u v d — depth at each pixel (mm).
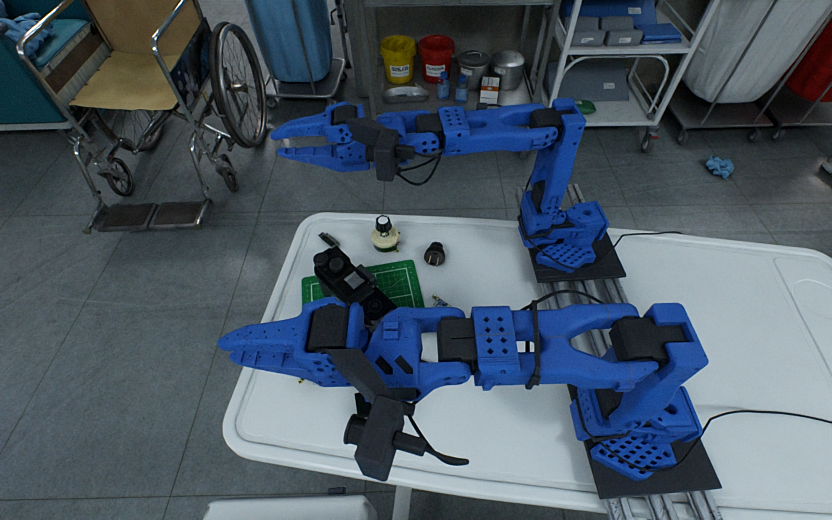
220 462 1343
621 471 458
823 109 2335
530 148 464
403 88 2166
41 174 2198
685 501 473
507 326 298
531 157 2270
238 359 307
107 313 1681
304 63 2320
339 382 293
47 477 1318
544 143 469
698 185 2130
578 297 627
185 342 1602
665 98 2077
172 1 1836
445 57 2128
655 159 2257
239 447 505
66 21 2288
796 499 472
